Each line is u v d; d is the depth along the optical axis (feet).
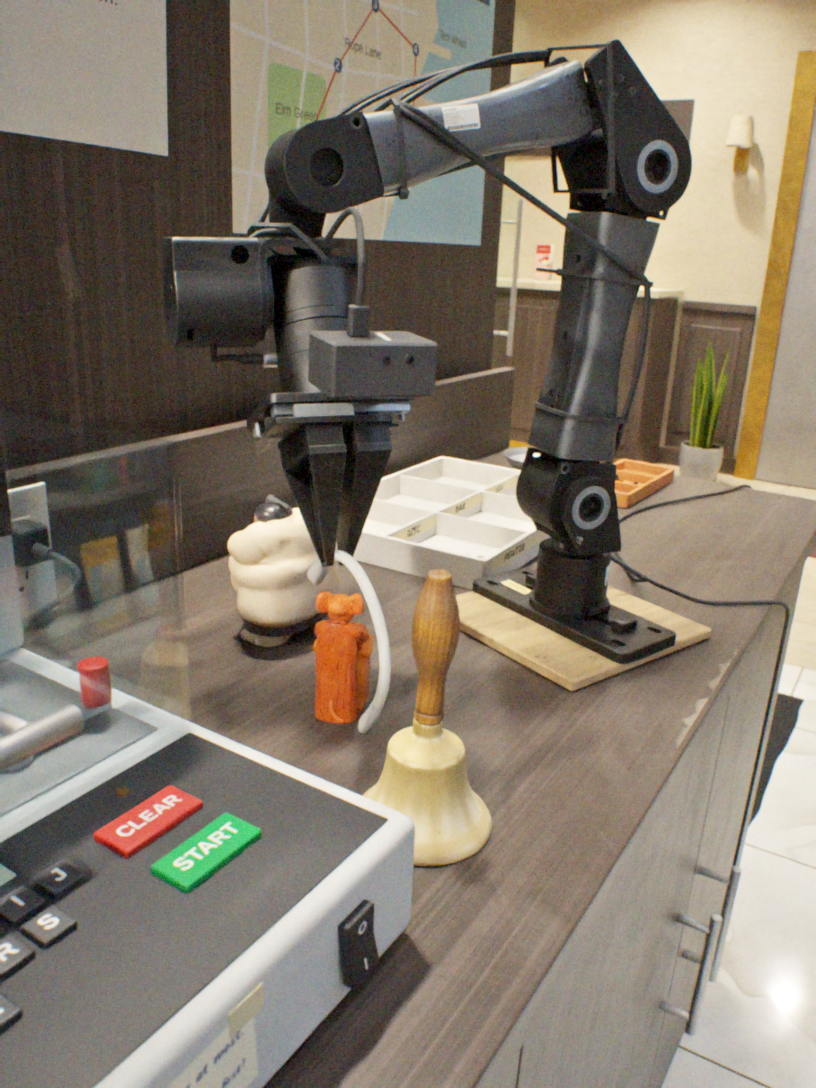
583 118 1.985
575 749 1.948
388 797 1.602
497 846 1.618
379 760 1.876
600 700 2.167
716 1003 4.857
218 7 2.680
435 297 4.173
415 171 1.878
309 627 2.508
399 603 2.703
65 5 2.243
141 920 1.082
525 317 16.715
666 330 16.361
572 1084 2.067
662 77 15.751
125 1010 0.950
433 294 4.151
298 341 1.884
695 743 2.072
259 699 2.103
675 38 15.448
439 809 1.576
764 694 3.873
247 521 3.124
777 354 15.924
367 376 1.631
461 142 1.874
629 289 2.190
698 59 15.343
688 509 3.847
